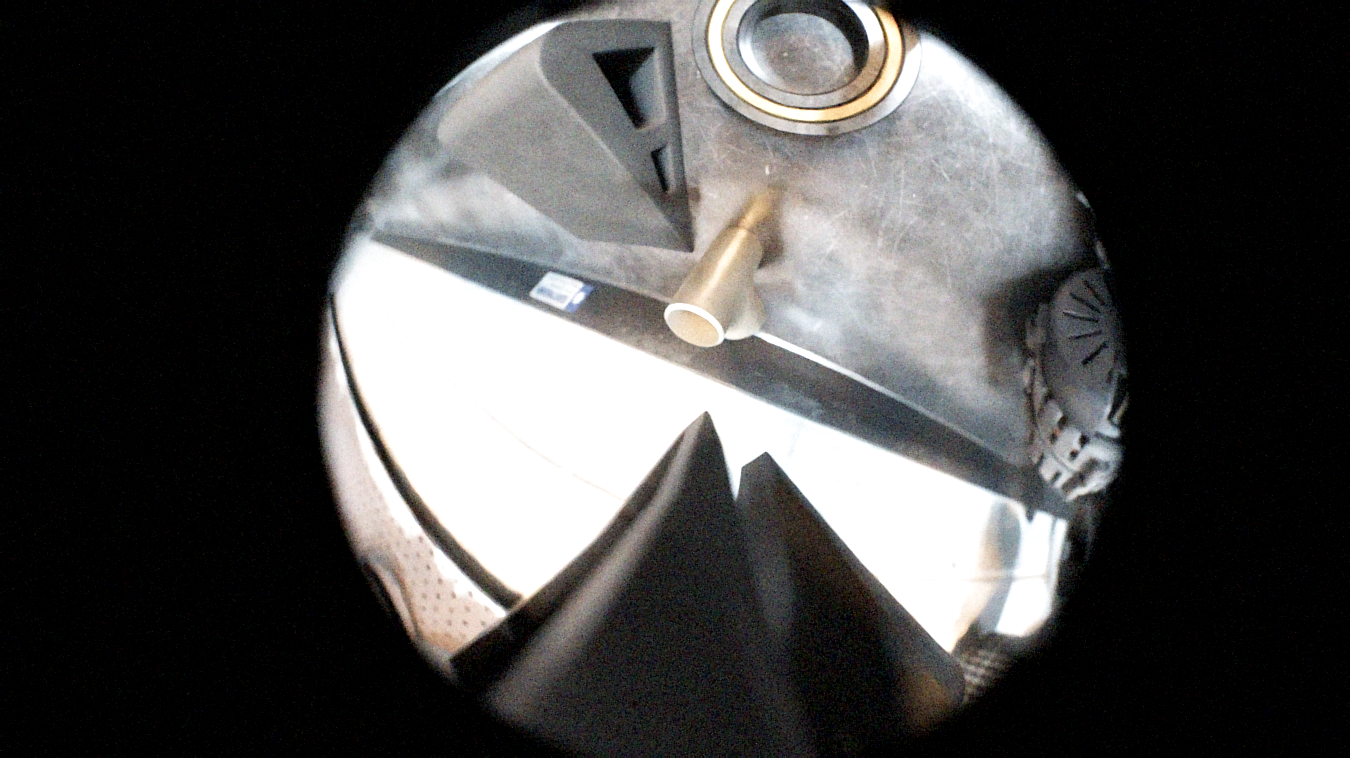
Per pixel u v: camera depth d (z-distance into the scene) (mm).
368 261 315
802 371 297
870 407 290
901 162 95
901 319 201
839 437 285
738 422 280
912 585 220
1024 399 127
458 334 273
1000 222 84
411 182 164
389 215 266
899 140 84
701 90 94
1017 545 237
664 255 246
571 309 293
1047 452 92
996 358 169
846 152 106
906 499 264
